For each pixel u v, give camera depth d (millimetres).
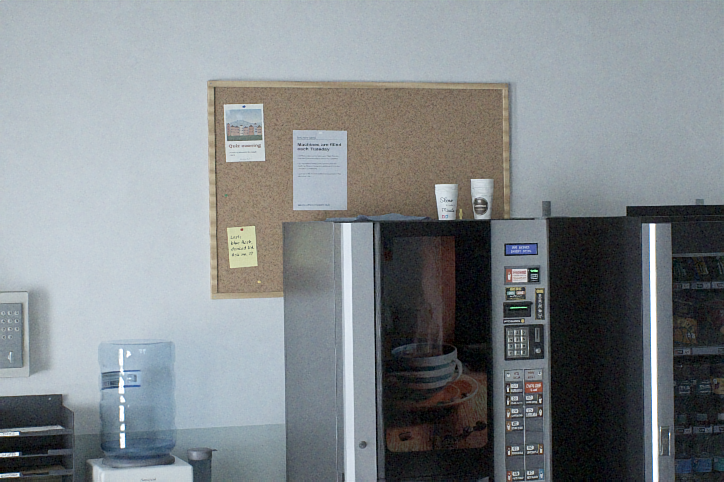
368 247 5855
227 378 6586
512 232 6016
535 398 6041
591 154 7039
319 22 6684
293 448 6457
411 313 5881
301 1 6661
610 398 6376
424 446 5899
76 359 6410
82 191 6412
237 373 6597
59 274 6389
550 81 6981
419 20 6808
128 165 6463
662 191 7138
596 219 6450
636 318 6172
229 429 6590
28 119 6349
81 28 6405
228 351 6586
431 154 6812
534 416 6041
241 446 6605
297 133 6643
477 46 6884
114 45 6443
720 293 7035
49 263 6377
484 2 6891
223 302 6578
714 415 6383
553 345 6830
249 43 6600
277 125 6620
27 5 6344
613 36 7064
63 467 6272
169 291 6514
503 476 6013
